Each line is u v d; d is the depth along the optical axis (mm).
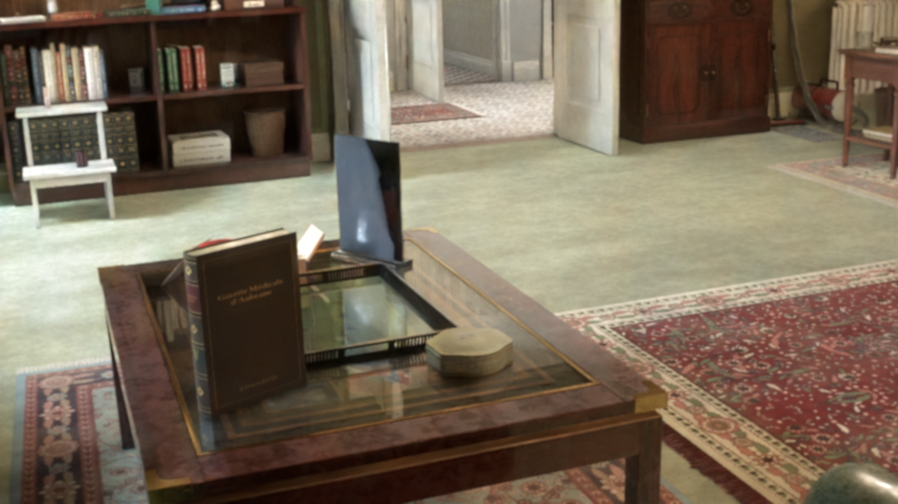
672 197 5177
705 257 4244
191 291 1782
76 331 3638
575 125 6457
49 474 2651
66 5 5520
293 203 5267
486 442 1795
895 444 2678
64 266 4364
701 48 6405
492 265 4221
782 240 4439
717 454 2661
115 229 4895
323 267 2662
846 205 4949
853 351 3264
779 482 2518
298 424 1819
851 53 5471
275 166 5756
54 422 2937
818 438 2724
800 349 3292
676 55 6361
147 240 4703
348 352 2092
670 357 3263
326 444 1728
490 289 2442
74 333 3620
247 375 1869
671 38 6322
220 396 1839
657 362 3230
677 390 3033
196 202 5343
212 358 1814
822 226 4623
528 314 2279
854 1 7046
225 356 1831
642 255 4293
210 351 1809
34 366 3348
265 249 1846
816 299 3719
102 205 5340
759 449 2679
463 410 1836
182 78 5557
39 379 3228
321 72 6091
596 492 2502
